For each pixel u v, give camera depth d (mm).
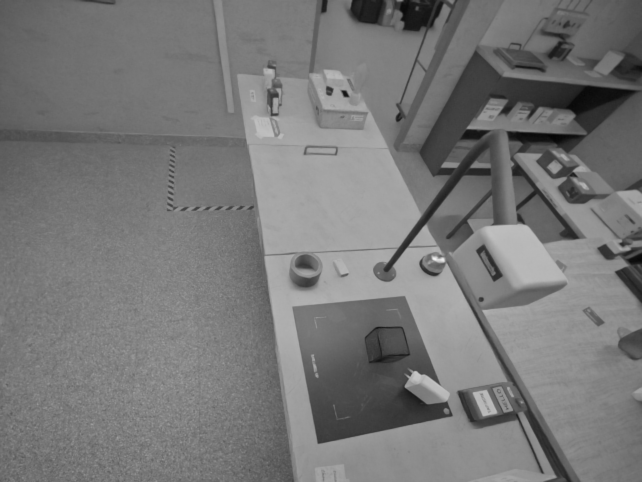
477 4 1792
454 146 2335
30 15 1511
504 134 340
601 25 2013
